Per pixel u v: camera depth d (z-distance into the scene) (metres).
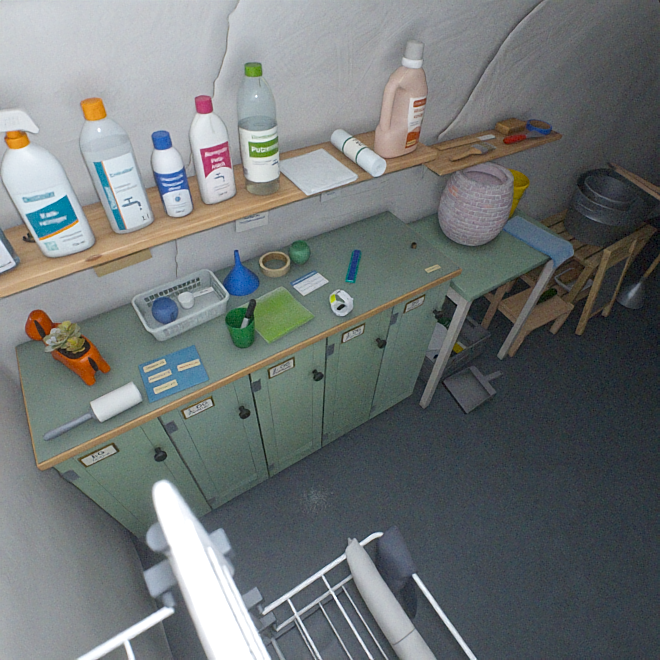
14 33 0.519
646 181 2.175
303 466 1.799
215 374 1.043
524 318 1.984
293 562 1.545
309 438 1.629
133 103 0.752
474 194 1.430
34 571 0.754
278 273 1.282
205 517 1.637
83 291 1.082
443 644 1.386
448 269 1.354
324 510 1.679
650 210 2.024
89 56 0.617
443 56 1.079
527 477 1.805
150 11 0.591
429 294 1.391
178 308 1.182
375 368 1.539
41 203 0.684
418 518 1.673
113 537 1.363
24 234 0.814
